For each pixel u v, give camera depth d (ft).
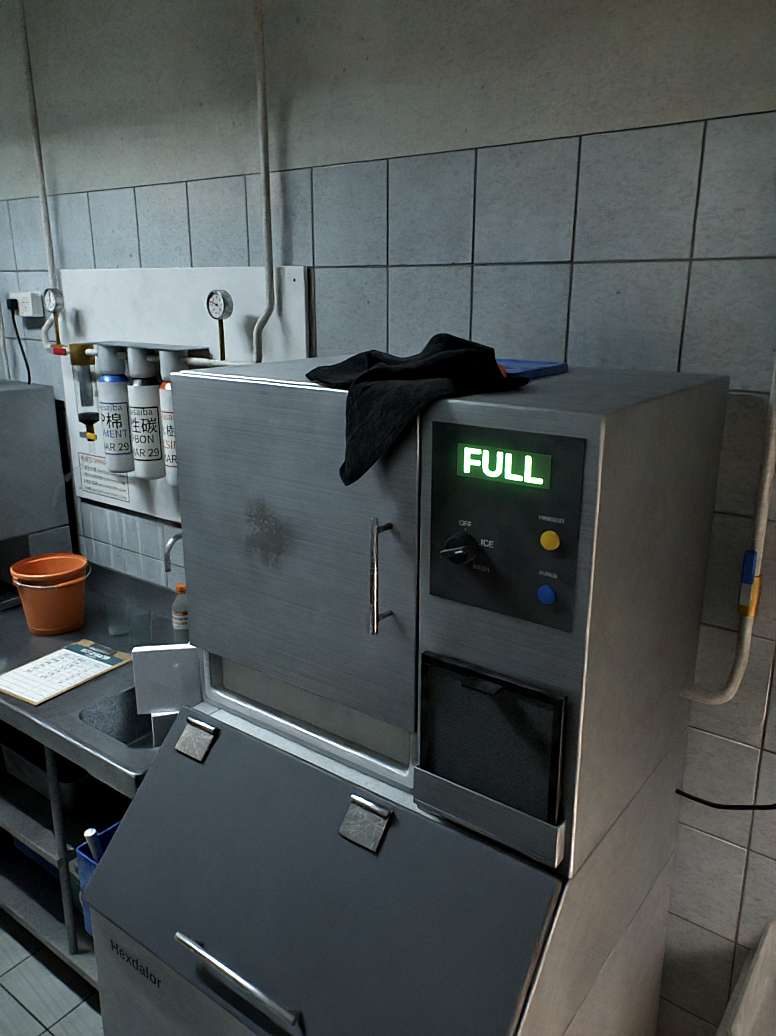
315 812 4.083
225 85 5.940
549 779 3.367
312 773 4.202
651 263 4.386
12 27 7.296
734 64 3.955
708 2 3.967
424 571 3.599
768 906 4.799
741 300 4.158
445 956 3.468
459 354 3.471
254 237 6.098
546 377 4.108
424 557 3.582
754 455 4.283
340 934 3.719
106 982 4.607
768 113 3.913
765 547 4.353
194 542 4.567
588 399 3.300
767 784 4.637
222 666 4.900
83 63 6.830
